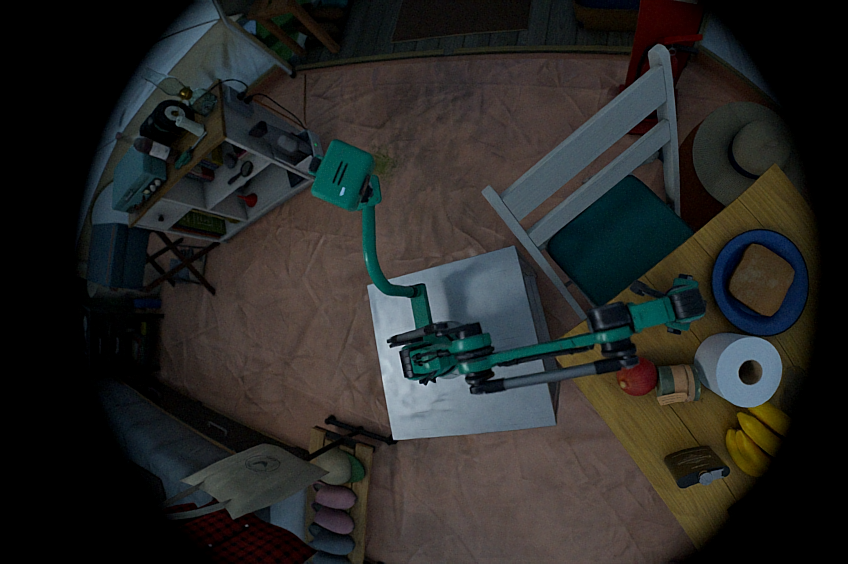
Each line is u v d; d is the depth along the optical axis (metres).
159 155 1.261
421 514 1.445
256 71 1.912
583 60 1.377
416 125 1.639
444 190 1.553
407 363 0.637
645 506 1.136
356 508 1.368
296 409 1.744
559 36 1.425
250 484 0.918
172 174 1.360
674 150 0.674
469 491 1.380
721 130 0.869
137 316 2.265
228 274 2.034
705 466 0.478
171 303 2.253
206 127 1.296
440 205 1.553
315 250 1.791
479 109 1.529
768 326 0.520
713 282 0.560
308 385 1.728
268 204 1.864
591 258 0.856
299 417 1.732
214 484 0.876
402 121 1.669
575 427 1.262
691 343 0.579
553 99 1.410
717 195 0.878
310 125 1.896
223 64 1.766
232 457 1.043
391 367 0.911
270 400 1.815
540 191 0.608
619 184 0.849
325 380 1.692
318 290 1.758
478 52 1.561
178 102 1.298
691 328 0.581
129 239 1.547
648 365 0.553
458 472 1.404
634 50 1.059
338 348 1.680
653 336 0.604
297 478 0.999
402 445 1.508
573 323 1.303
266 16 1.612
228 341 1.983
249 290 1.947
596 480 1.211
